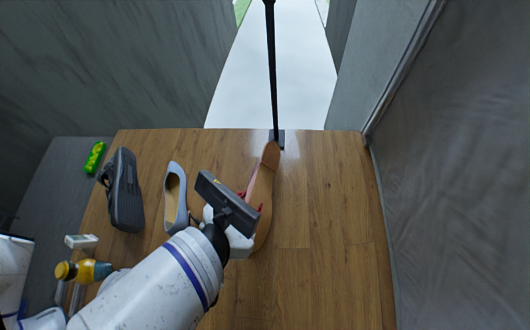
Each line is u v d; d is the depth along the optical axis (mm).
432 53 227
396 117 367
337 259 354
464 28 151
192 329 114
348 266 344
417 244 264
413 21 351
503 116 104
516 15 71
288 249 366
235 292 313
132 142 494
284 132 514
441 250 198
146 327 74
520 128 81
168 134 515
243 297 309
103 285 106
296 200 425
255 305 302
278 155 420
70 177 1159
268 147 399
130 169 384
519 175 82
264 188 384
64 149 1359
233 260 347
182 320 104
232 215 200
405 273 289
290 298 313
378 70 583
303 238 379
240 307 297
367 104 695
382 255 350
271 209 387
